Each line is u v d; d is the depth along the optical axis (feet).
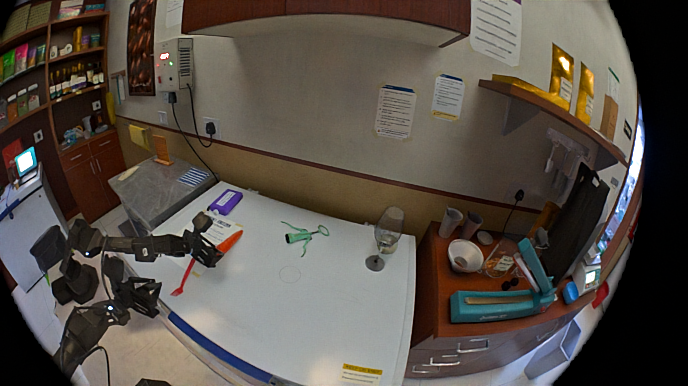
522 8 1.025
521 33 1.175
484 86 1.504
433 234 2.152
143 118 4.071
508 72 1.440
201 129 3.305
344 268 1.966
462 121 1.868
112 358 0.509
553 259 1.069
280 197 3.176
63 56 2.417
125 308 0.675
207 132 3.113
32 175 1.733
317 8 1.214
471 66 1.620
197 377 0.829
